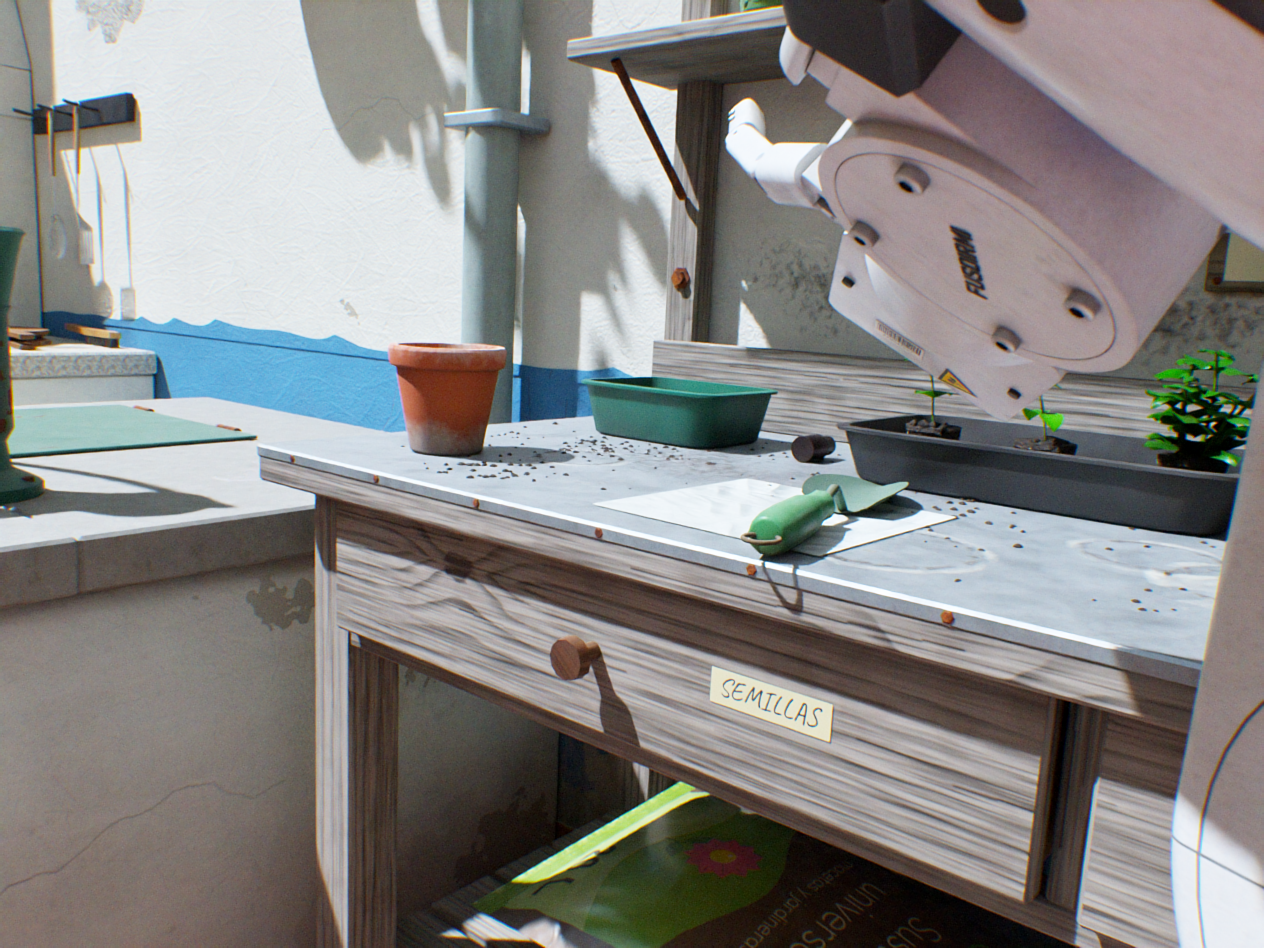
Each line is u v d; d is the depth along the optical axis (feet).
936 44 0.556
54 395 7.245
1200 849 0.826
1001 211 0.624
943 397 3.664
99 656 3.459
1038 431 3.293
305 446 3.230
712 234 4.395
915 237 0.741
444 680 2.972
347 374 6.226
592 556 2.367
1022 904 1.932
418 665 3.043
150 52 7.346
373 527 3.006
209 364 7.258
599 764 5.194
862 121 0.667
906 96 0.604
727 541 2.232
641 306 4.725
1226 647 0.802
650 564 2.258
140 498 3.913
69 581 3.301
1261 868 0.768
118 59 7.657
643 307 4.718
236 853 3.970
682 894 3.369
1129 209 0.604
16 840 3.343
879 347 3.994
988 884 1.901
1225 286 3.201
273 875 4.113
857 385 3.874
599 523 2.347
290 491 4.179
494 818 5.036
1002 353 0.905
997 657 1.779
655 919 3.285
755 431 3.756
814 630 2.016
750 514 2.500
